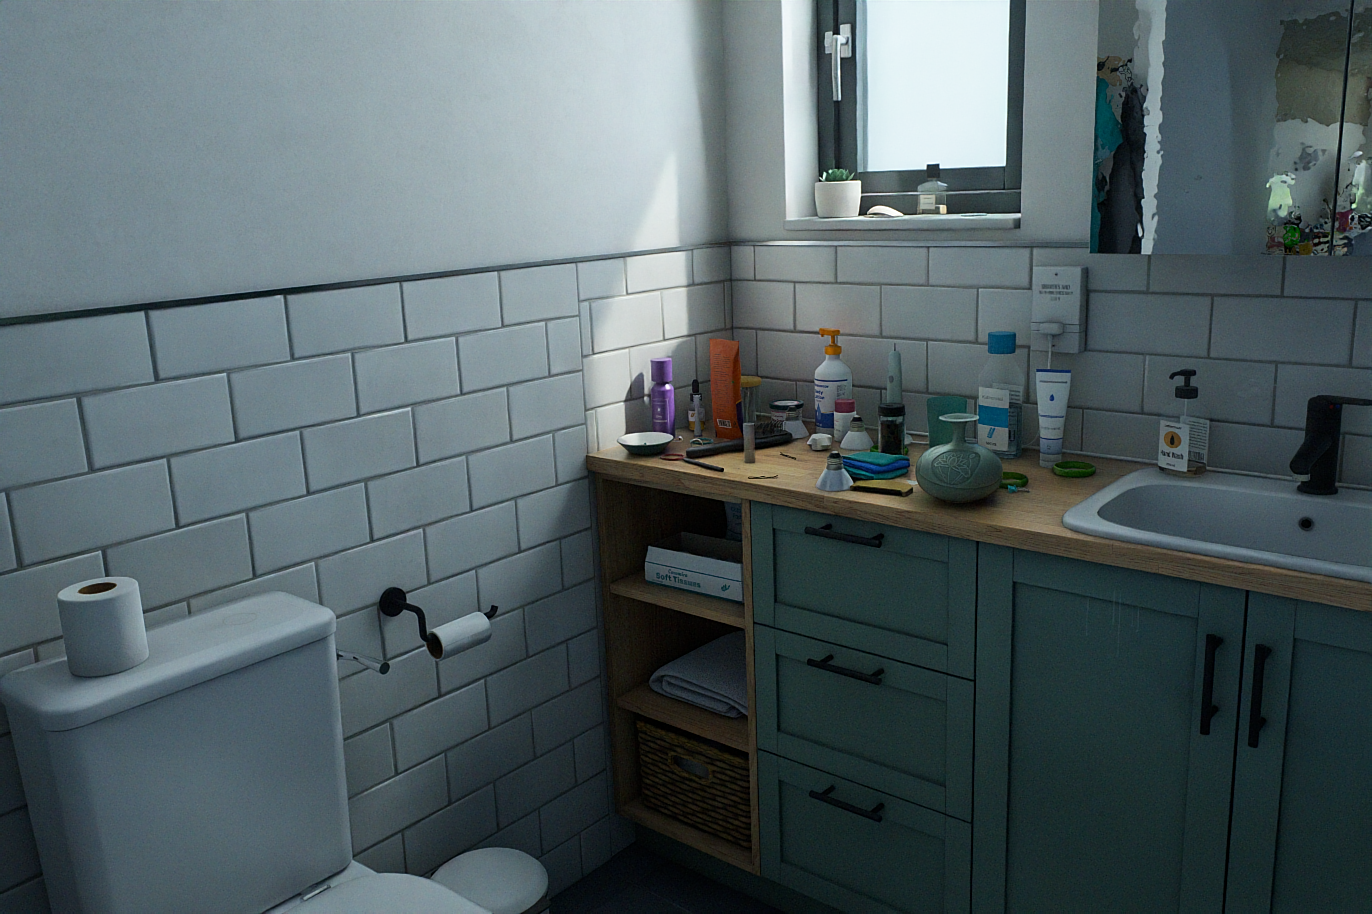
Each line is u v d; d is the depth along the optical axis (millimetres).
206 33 1540
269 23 1606
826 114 2358
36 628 1457
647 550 2314
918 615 1796
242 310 1617
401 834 1947
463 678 2009
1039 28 1931
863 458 1930
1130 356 1934
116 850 1385
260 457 1664
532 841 2189
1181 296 1862
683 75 2271
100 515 1500
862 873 1975
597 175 2124
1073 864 1707
